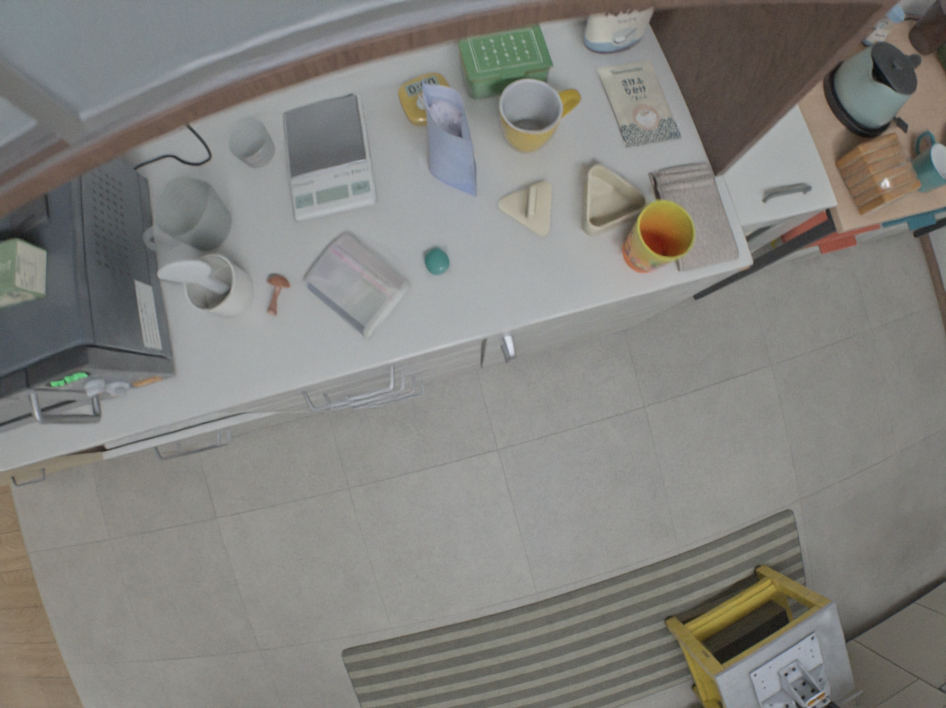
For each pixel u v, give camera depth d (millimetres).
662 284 887
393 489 1753
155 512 1751
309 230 899
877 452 1741
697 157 904
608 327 1447
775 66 623
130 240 800
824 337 1777
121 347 717
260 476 1759
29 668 1695
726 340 1779
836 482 1735
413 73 920
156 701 1691
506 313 886
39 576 1730
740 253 890
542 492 1748
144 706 1688
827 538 1719
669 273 888
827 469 1740
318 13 330
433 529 1742
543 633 1706
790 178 925
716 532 1730
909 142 949
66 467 1611
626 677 1687
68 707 1682
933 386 1756
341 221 900
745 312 1786
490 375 1778
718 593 1707
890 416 1750
